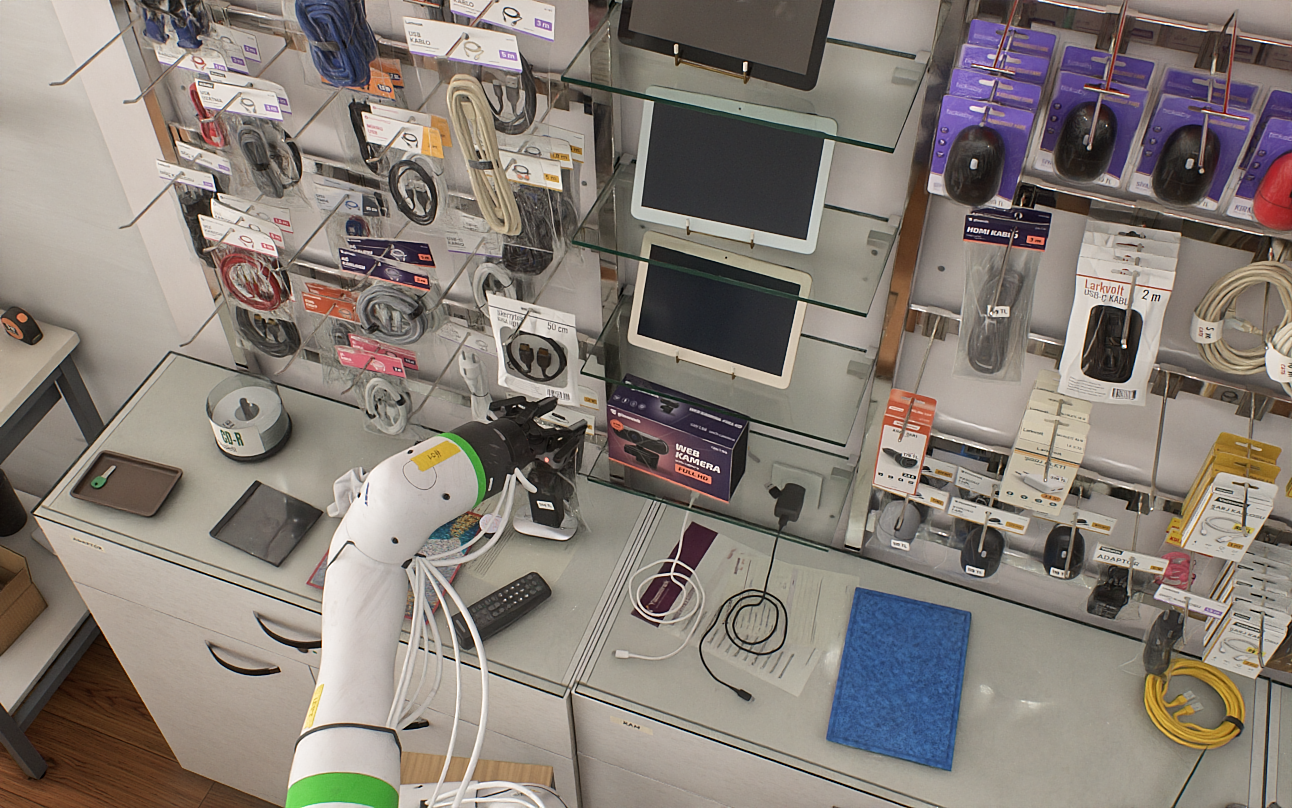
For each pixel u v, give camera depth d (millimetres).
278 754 2603
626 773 2102
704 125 1582
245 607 2158
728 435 1878
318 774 1406
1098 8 1354
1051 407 1665
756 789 1975
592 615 2063
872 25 1484
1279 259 1477
